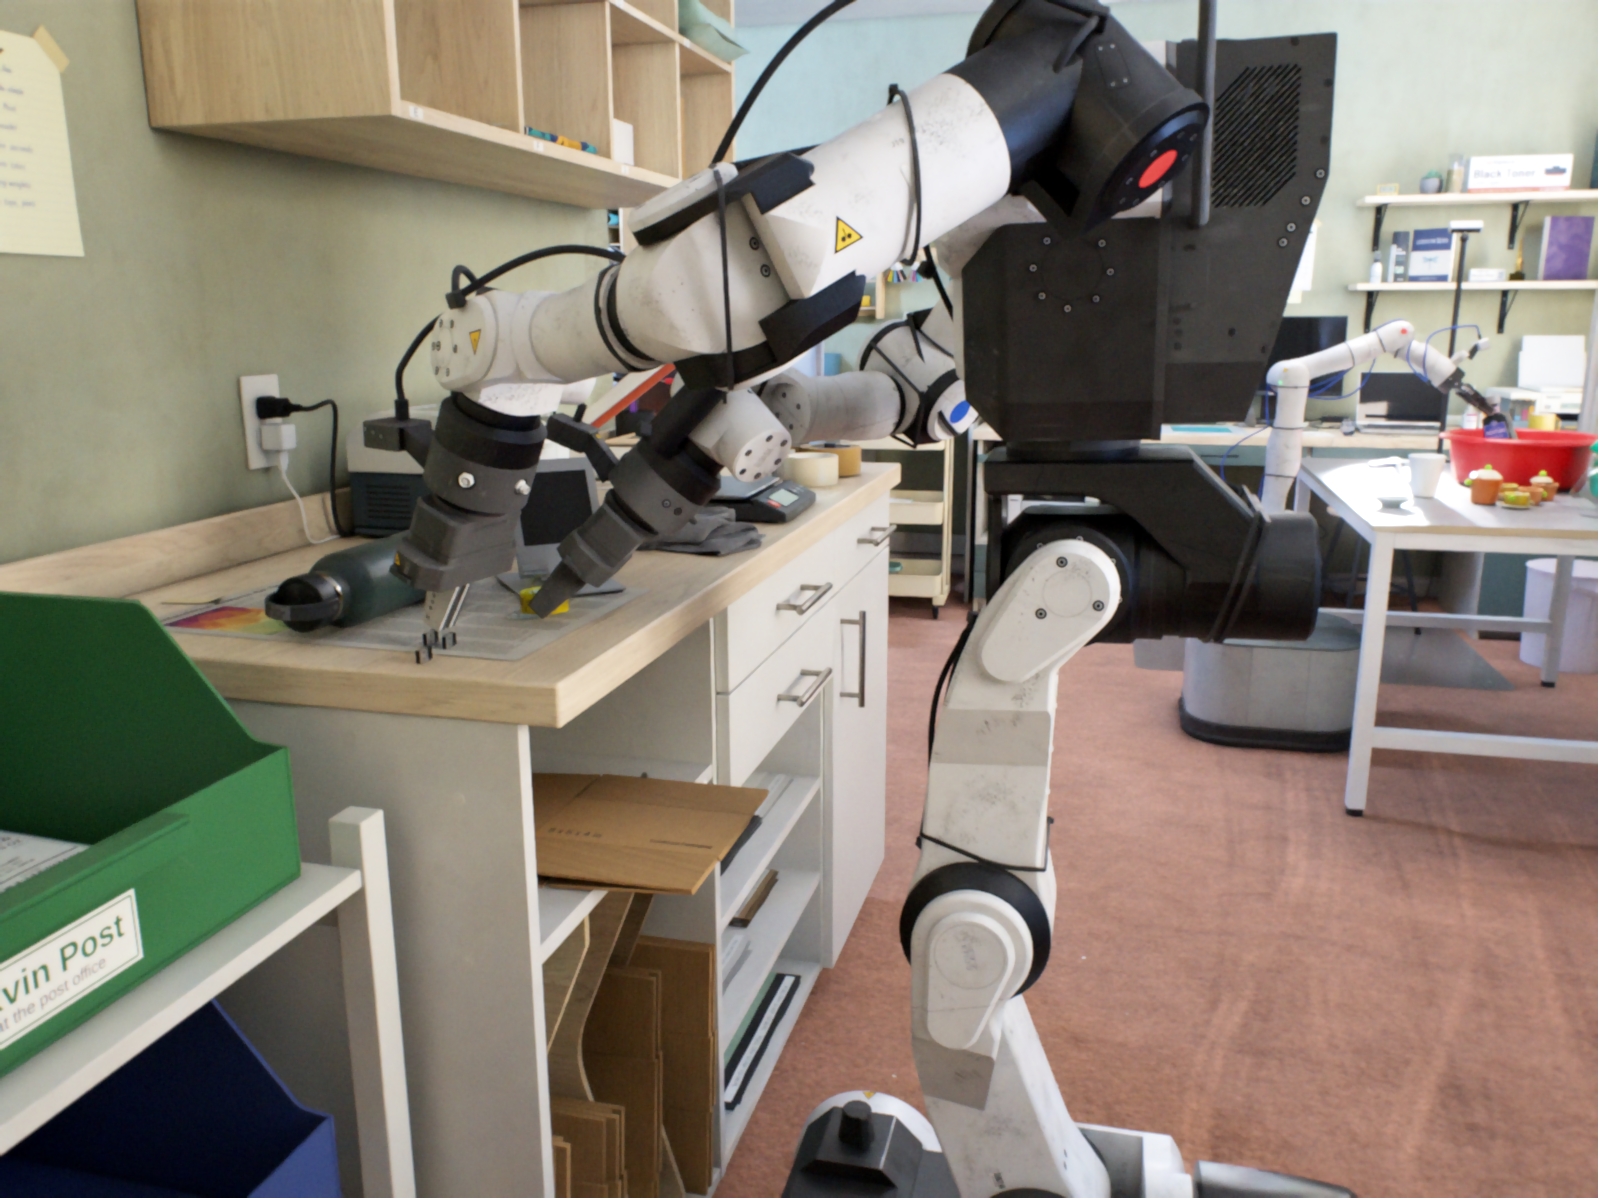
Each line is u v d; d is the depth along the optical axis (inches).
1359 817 119.53
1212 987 89.65
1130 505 41.68
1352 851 112.03
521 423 39.78
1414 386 192.73
